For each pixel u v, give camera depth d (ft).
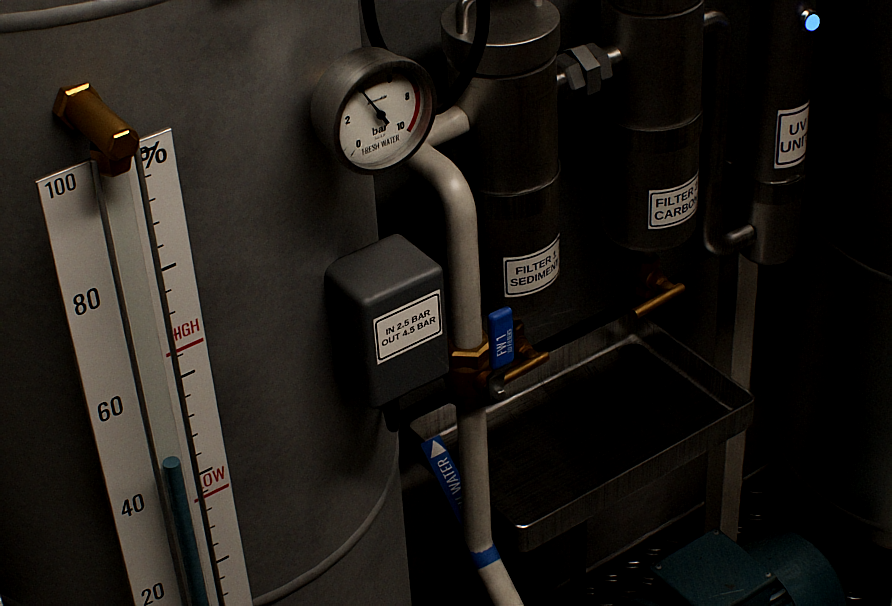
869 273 6.254
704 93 5.481
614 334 6.346
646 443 5.921
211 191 3.587
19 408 3.836
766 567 6.802
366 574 4.591
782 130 5.656
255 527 4.161
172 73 3.390
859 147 6.029
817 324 6.656
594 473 5.815
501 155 4.894
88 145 3.413
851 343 6.507
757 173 5.791
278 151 3.665
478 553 5.395
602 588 7.824
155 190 3.442
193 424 3.811
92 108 3.265
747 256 6.019
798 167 5.781
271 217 3.729
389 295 3.879
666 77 5.113
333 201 3.903
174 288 3.593
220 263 3.696
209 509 3.969
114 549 4.080
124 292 3.520
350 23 3.828
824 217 6.376
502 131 4.845
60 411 3.821
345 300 3.912
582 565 7.338
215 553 4.052
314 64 3.670
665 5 4.953
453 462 5.445
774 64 5.515
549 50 4.747
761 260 5.989
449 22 4.791
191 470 3.875
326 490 4.277
